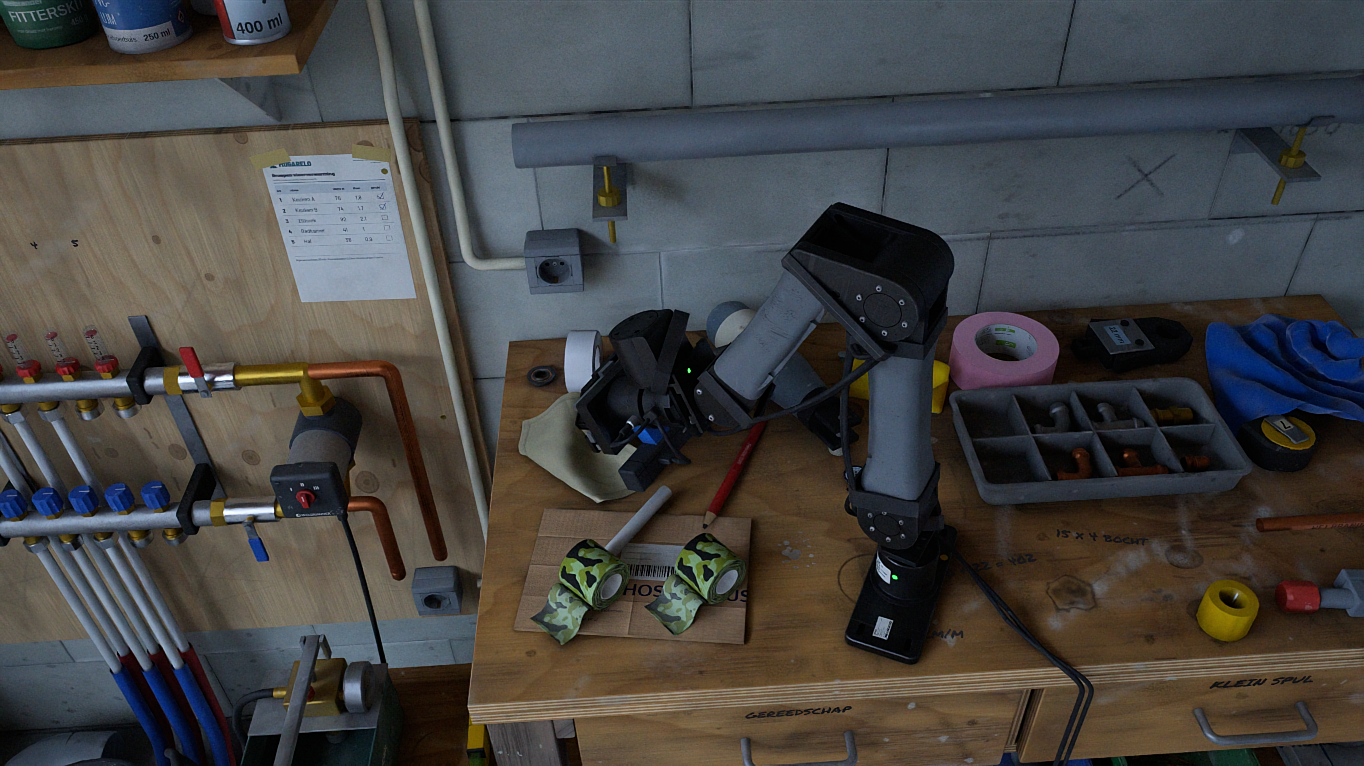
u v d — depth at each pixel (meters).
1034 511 1.199
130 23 1.000
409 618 1.862
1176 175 1.360
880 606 1.092
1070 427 1.276
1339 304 1.511
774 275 1.429
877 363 0.905
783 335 0.965
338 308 1.404
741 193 1.345
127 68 1.004
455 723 1.542
